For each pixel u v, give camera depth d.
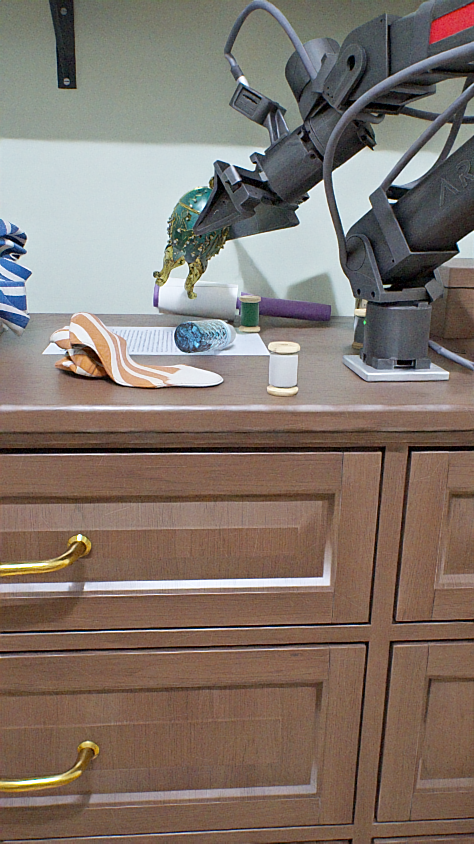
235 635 0.678
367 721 0.718
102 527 0.637
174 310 0.976
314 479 0.638
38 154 0.994
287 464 0.632
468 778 0.756
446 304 0.890
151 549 0.646
